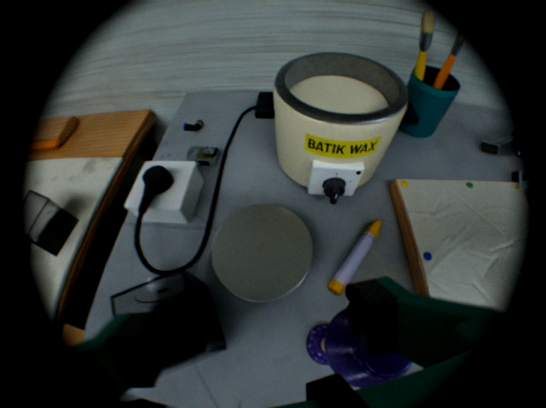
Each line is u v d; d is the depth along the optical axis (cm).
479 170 35.3
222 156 37.9
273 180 35.4
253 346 23.6
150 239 30.7
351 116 22.4
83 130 51.8
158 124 59.1
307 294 26.3
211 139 41.0
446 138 39.5
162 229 31.5
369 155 26.6
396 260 28.0
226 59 43.5
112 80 47.6
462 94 44.2
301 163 29.3
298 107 23.5
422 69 33.4
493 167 35.6
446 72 33.4
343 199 33.1
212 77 47.1
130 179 82.7
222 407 20.4
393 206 32.2
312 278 27.3
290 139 27.5
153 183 28.1
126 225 32.0
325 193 29.1
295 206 32.8
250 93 48.4
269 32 38.7
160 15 36.0
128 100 52.6
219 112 45.2
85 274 86.4
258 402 20.7
